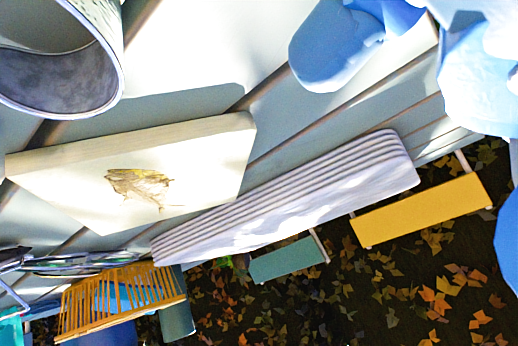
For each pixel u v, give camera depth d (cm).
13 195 19.3
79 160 15.6
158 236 40.1
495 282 158.0
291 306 219.8
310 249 120.5
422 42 17.8
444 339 170.6
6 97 9.3
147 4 10.6
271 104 18.9
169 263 42.1
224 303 270.3
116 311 51.9
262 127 21.4
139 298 49.6
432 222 99.3
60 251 33.6
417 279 182.5
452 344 167.7
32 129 14.2
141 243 41.9
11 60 9.8
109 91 9.6
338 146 31.3
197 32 12.1
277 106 19.3
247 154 21.6
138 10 10.9
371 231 108.1
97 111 9.8
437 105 28.4
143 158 17.4
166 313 66.9
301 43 8.3
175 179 21.7
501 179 161.5
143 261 51.2
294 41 8.5
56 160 15.4
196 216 37.9
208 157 20.0
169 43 12.1
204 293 286.7
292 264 127.4
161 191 23.1
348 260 208.1
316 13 8.1
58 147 15.7
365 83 20.2
